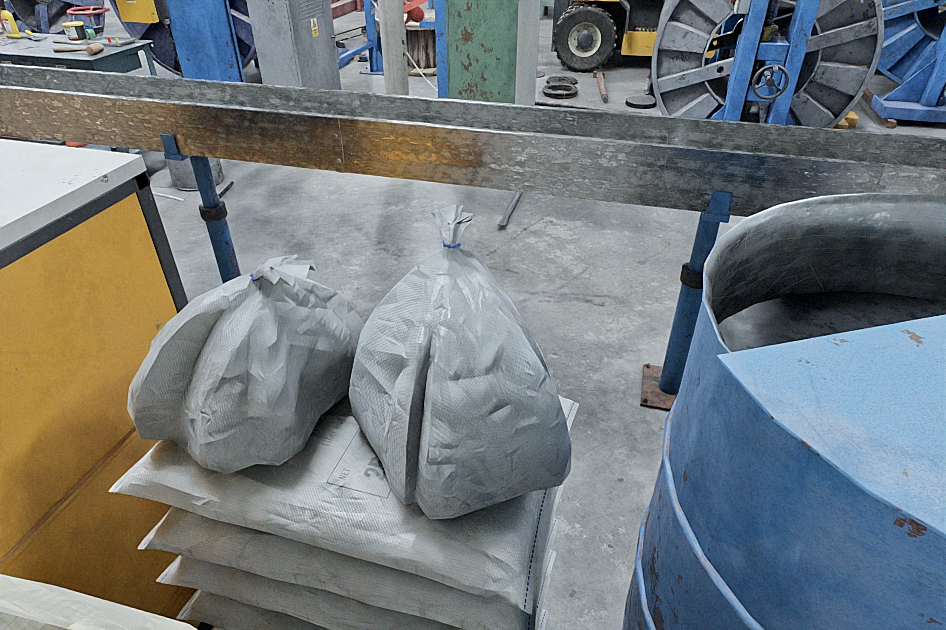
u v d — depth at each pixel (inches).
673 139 83.40
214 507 39.97
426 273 38.05
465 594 39.48
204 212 103.92
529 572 37.12
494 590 35.60
